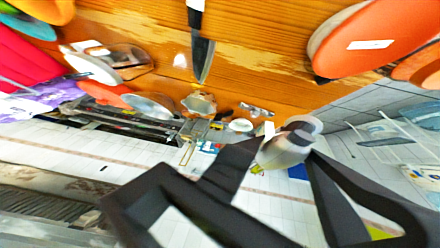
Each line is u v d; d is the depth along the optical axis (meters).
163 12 0.172
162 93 0.406
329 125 1.660
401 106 1.075
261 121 0.458
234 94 0.327
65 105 1.371
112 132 1.810
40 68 0.319
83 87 0.353
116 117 1.438
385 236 1.028
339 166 0.062
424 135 1.033
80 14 0.200
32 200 1.143
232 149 0.056
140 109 0.441
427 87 0.114
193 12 0.152
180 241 1.183
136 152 1.742
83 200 1.267
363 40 0.106
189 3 0.144
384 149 1.238
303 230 1.427
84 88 0.358
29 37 0.277
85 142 1.715
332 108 1.298
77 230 0.665
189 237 1.214
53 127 1.790
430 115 0.899
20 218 0.661
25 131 1.676
